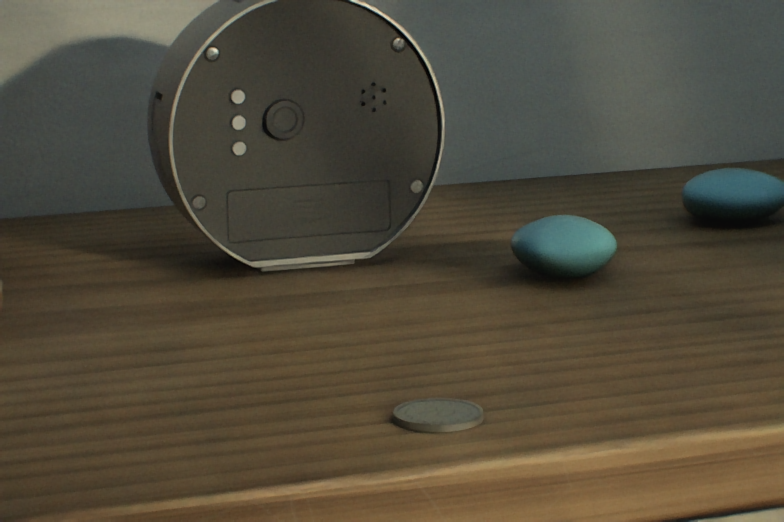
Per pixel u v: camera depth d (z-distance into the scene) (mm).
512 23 857
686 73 891
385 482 483
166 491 470
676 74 889
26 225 779
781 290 660
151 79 809
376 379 561
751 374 562
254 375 567
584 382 556
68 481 478
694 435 511
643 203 809
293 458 493
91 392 552
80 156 806
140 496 467
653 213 789
